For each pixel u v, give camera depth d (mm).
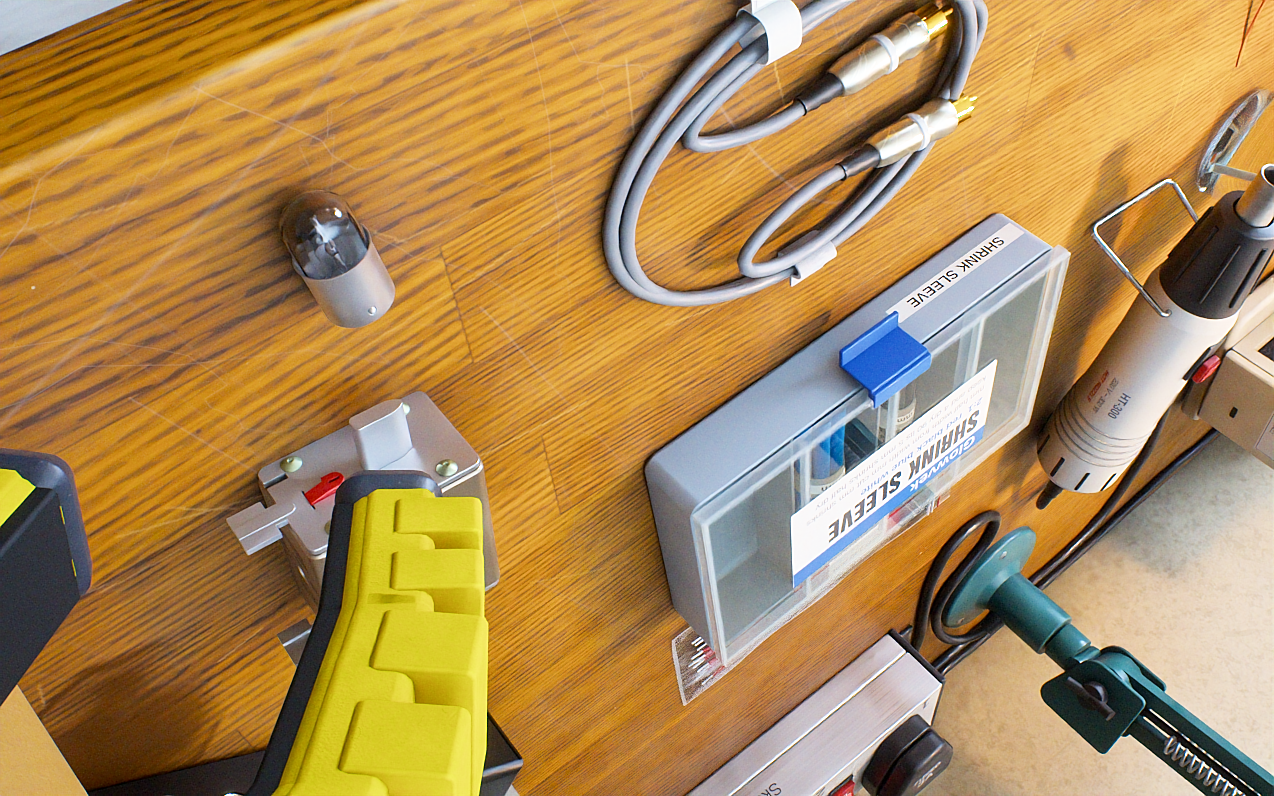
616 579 405
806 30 286
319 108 217
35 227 195
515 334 293
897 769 611
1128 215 506
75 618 255
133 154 199
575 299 299
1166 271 481
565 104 257
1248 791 606
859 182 352
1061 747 755
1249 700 767
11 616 138
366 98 223
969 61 331
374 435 257
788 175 326
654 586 428
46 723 268
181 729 301
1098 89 416
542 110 253
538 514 349
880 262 390
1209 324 477
